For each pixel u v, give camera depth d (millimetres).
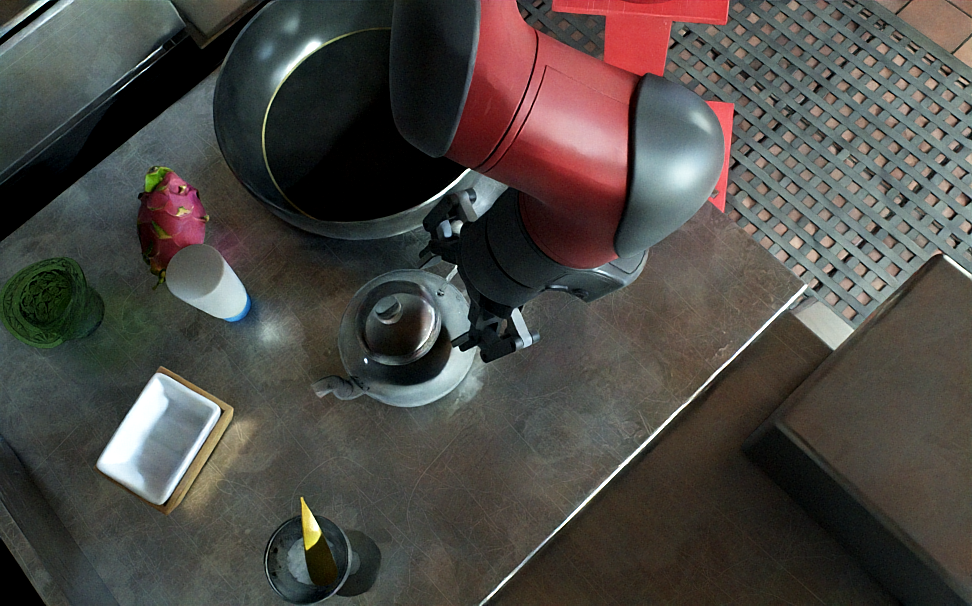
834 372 265
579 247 536
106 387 952
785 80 1999
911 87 1961
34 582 800
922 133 1921
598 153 462
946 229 1845
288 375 935
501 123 446
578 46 2085
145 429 903
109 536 898
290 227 993
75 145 1052
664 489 316
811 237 1869
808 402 262
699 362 894
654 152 463
